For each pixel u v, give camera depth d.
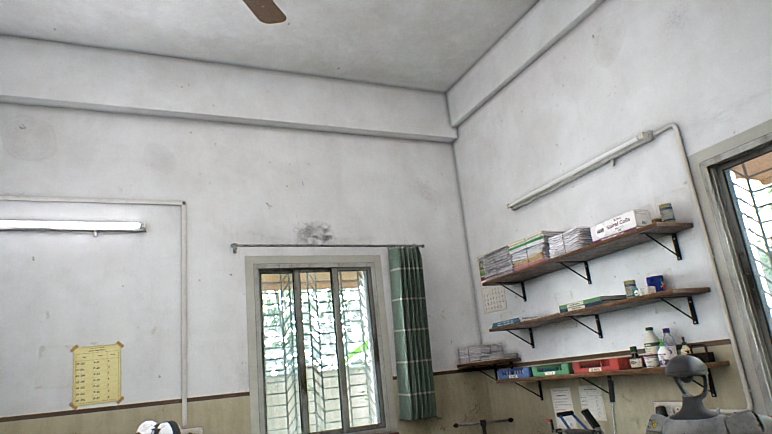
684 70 2.826
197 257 3.710
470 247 4.569
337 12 3.661
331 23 3.765
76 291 3.366
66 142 3.591
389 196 4.446
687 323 2.781
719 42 2.660
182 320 3.546
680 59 2.848
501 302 4.171
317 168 4.261
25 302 3.245
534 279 3.839
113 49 3.791
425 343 3.998
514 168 4.066
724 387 2.601
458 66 4.462
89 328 3.337
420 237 4.450
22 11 3.348
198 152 3.923
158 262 3.602
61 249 3.400
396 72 4.452
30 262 3.314
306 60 4.159
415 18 3.807
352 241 4.200
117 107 3.709
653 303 2.964
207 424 3.441
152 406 3.349
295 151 4.228
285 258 3.948
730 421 1.758
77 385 3.226
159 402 3.371
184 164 3.858
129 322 3.433
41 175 3.475
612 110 3.245
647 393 2.985
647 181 3.015
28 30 3.517
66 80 3.607
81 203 3.521
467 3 3.710
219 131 4.031
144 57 3.863
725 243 2.608
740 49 2.567
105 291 3.429
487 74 4.297
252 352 3.671
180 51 3.892
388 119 4.538
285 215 4.046
